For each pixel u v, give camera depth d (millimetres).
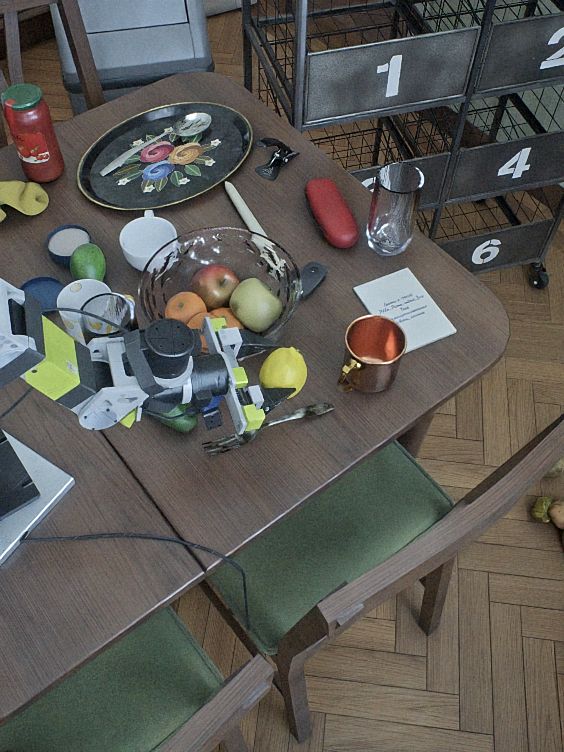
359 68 1441
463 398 2003
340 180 1377
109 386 870
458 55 1485
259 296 1094
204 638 1638
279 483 1027
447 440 1929
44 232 1290
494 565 1743
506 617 1674
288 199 1346
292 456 1051
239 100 1507
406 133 1978
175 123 1438
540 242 2084
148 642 1169
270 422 1063
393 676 1599
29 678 879
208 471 1036
